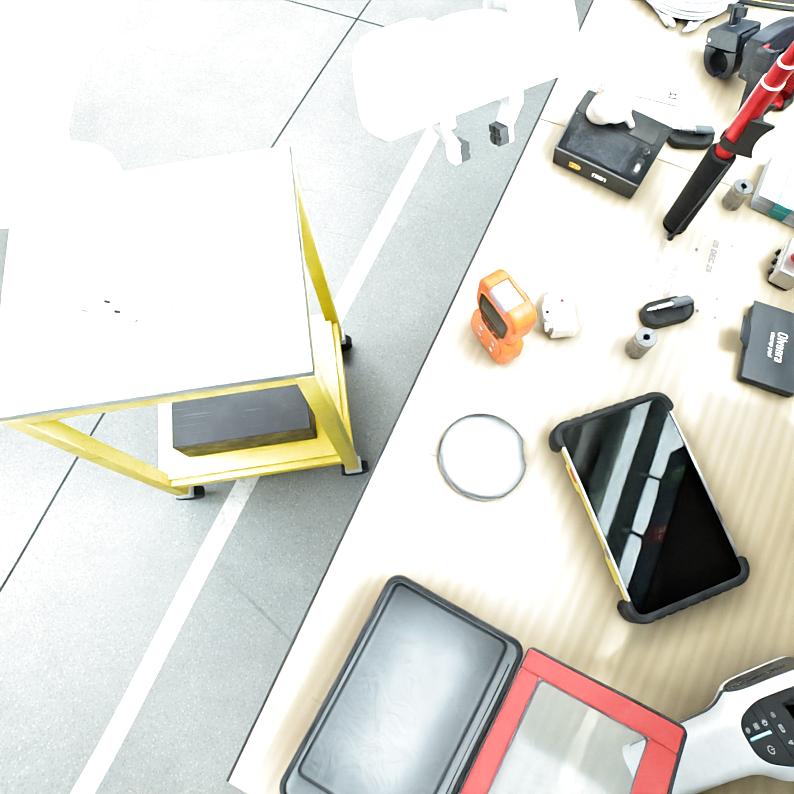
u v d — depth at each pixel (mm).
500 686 560
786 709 543
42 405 796
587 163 786
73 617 1450
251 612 1444
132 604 1458
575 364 725
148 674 1400
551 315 719
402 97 463
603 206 800
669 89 864
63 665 1412
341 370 1434
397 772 579
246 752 593
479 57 473
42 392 802
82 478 1572
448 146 528
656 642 616
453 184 1848
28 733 1366
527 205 805
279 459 1349
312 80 2014
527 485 678
